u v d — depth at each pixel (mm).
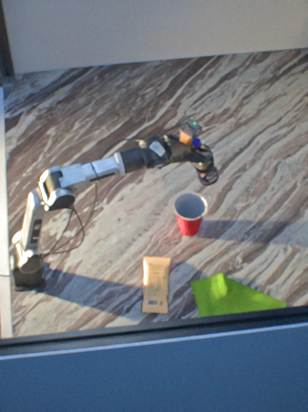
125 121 2894
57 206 2261
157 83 2985
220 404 2022
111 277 2571
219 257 2608
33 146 2837
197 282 2560
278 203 2714
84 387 1850
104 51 2978
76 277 2571
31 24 2836
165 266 2564
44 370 1759
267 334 1746
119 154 2257
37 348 1709
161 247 2627
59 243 2635
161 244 2633
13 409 1905
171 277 2571
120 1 2804
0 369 1732
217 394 1970
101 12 2832
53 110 2920
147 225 2670
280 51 3069
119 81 2991
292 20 2962
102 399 1914
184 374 1856
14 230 2660
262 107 2927
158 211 2698
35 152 2824
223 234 2652
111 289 2549
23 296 2535
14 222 2676
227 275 2574
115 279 2567
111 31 2907
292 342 1792
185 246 2629
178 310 2511
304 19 2965
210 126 2882
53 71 3017
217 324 1748
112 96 2954
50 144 2842
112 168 2252
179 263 2597
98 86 2978
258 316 1748
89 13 2829
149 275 2545
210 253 2616
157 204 2712
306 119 2899
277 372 1910
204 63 3037
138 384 1870
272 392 2002
